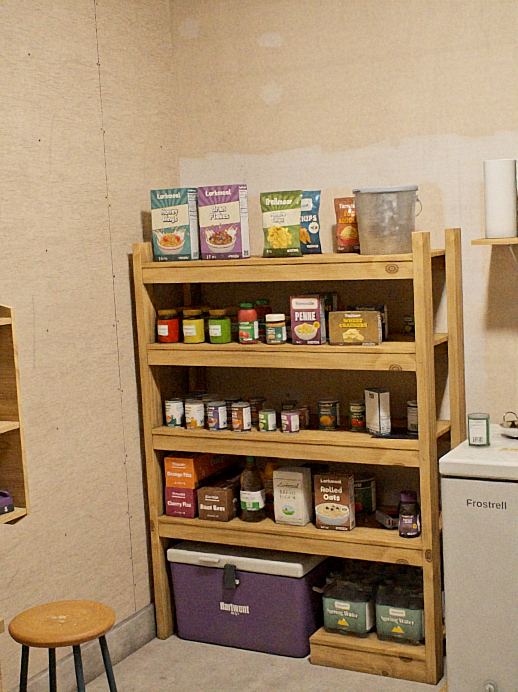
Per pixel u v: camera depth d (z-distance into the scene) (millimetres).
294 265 3948
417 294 3736
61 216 3943
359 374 4392
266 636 4248
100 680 4094
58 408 3941
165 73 4556
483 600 3527
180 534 4349
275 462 4413
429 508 3821
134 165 4358
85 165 4068
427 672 3910
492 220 3819
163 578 4436
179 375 4685
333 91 4282
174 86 4620
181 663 4212
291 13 4322
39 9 3818
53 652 3247
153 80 4474
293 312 4026
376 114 4210
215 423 4229
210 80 4535
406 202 3877
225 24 4467
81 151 4045
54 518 3928
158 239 4293
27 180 3771
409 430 3991
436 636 3894
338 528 4077
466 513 3515
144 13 4409
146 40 4425
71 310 4002
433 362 3826
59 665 3918
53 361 3912
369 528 4087
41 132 3836
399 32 4123
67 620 3116
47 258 3874
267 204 4087
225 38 4476
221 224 4151
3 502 3316
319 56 4290
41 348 3850
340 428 4173
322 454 3998
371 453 3903
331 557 4381
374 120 4218
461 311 4118
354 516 4106
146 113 4431
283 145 4416
